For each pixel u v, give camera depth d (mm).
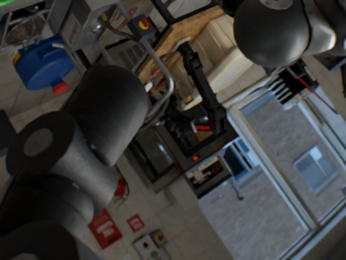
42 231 67
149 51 2346
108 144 121
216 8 2497
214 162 5112
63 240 64
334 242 4903
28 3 2237
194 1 4774
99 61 4436
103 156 121
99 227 4149
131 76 131
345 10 496
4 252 67
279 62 504
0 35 2532
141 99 129
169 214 4504
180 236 4420
